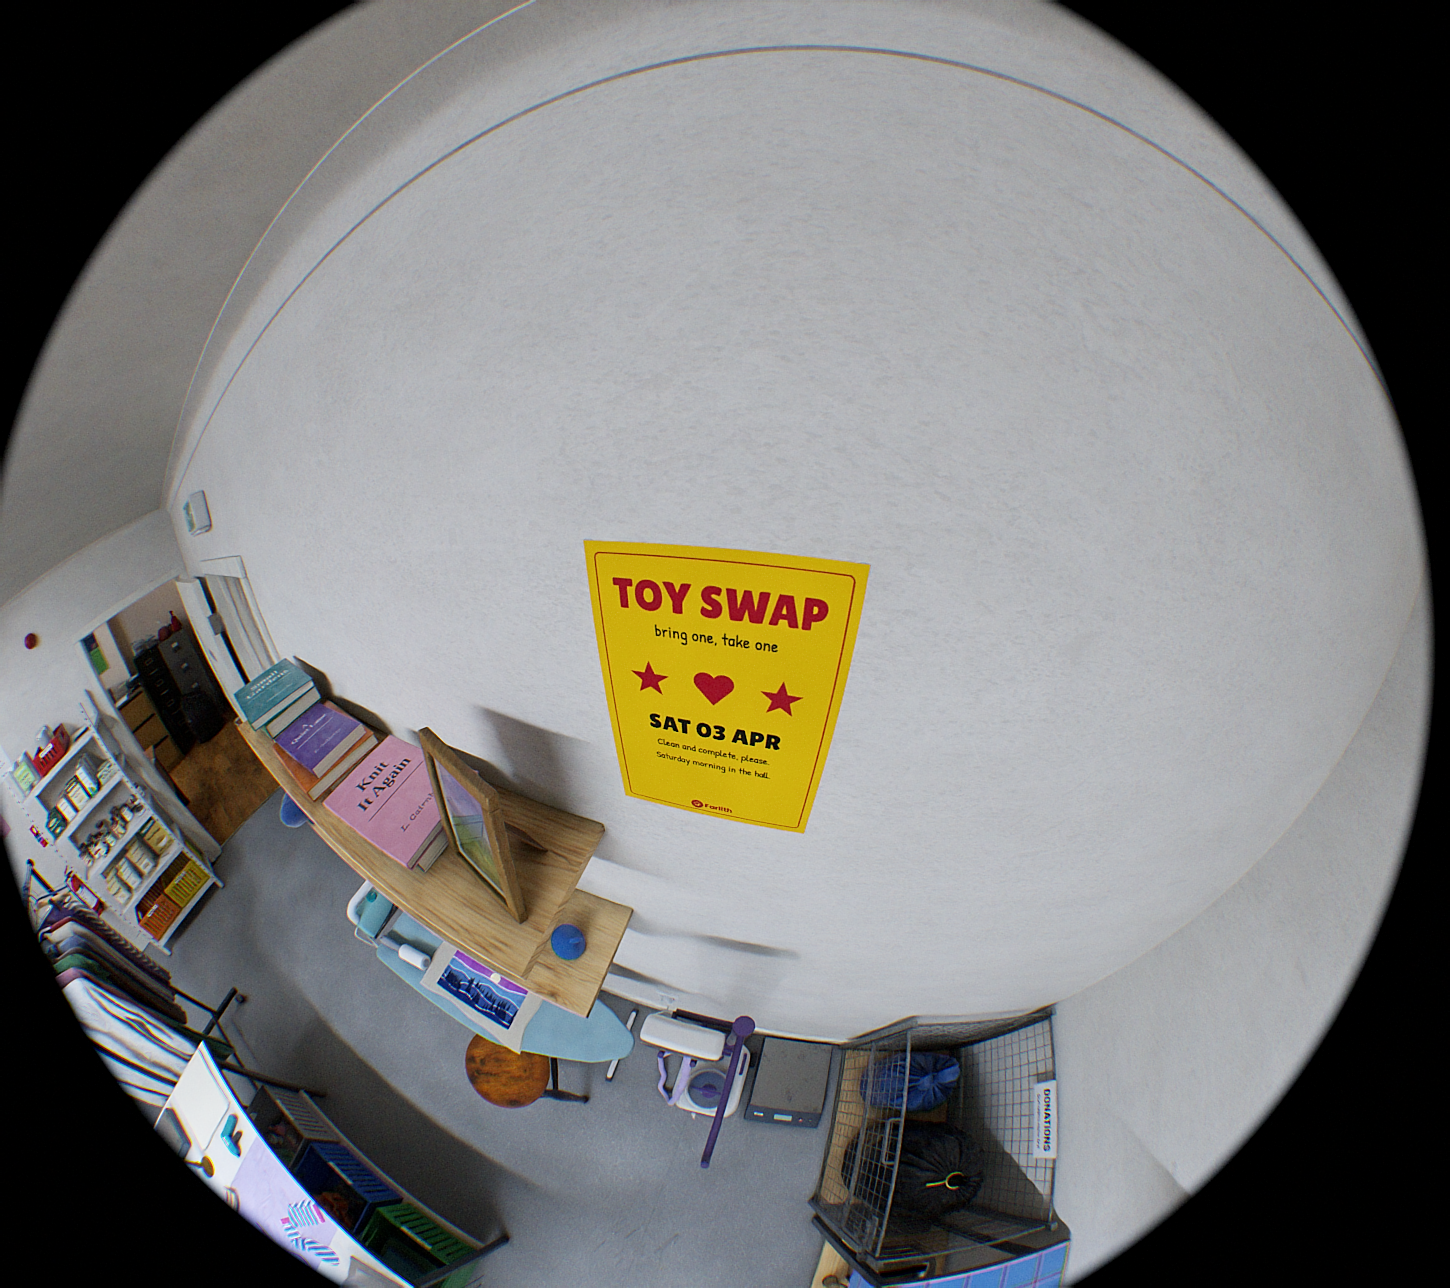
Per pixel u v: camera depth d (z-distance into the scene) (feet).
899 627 0.833
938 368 0.548
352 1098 1.851
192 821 3.727
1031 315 0.421
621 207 0.499
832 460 0.701
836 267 0.499
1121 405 0.425
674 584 0.932
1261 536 0.331
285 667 1.925
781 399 0.667
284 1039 2.022
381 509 1.076
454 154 0.393
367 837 1.145
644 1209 1.663
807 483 0.739
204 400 1.014
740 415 0.703
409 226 0.529
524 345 0.709
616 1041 2.338
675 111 0.336
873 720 0.974
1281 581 0.322
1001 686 0.821
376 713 1.895
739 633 0.952
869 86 0.217
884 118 0.266
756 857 1.434
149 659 5.104
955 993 2.037
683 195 0.468
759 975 2.361
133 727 3.937
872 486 0.704
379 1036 3.018
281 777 1.490
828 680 0.950
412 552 1.129
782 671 0.973
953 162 0.287
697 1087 2.810
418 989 2.350
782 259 0.515
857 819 1.181
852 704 0.968
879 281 0.492
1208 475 0.375
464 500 0.968
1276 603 0.354
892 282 0.486
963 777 0.987
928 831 1.133
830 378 0.621
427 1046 3.204
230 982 2.169
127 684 3.992
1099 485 0.528
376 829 1.187
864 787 1.101
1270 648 0.406
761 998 2.821
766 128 0.342
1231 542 0.399
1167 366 0.322
